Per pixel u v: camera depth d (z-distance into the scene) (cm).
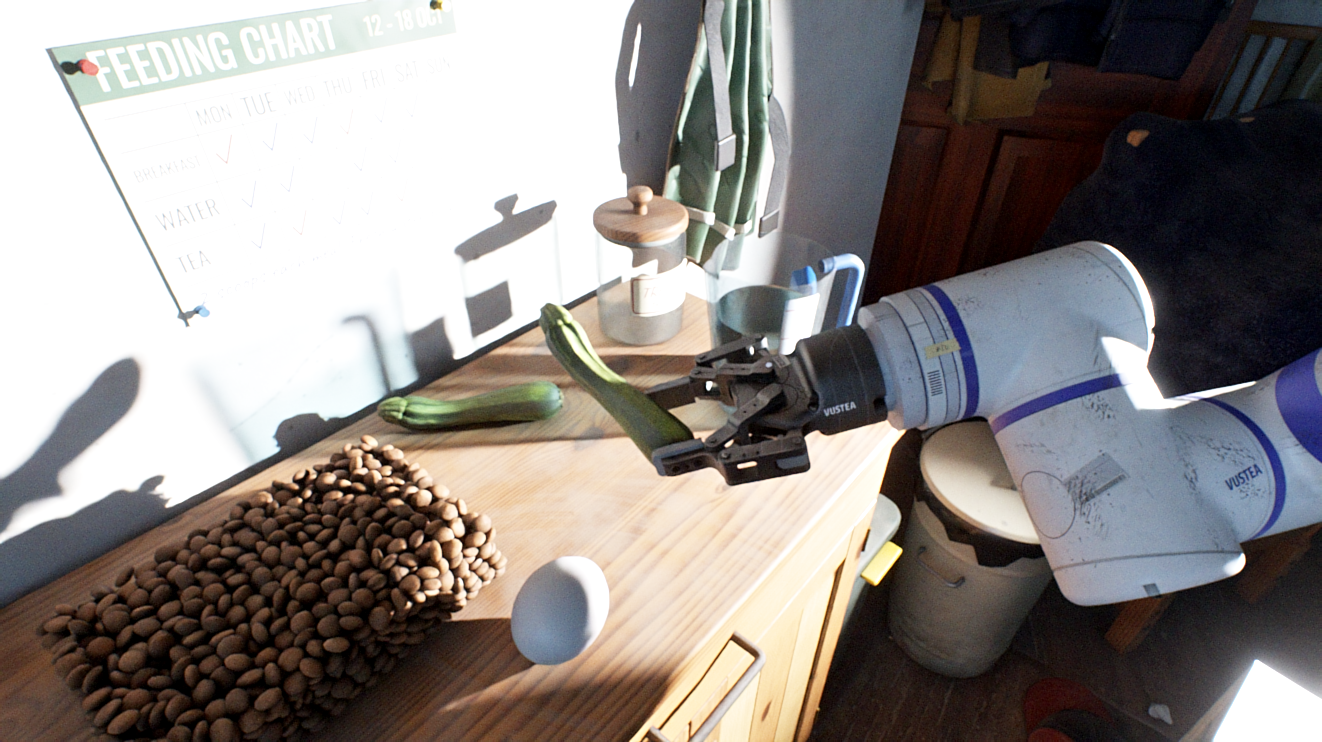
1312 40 263.9
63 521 54.3
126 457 56.0
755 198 102.9
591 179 83.7
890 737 124.6
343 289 64.6
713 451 47.0
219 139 51.8
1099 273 44.5
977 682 133.2
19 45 41.9
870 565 106.2
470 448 65.7
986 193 165.3
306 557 48.0
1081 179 156.3
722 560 55.4
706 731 52.9
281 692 40.3
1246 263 107.7
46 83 43.5
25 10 41.5
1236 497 40.7
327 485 53.2
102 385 52.6
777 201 100.9
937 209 170.0
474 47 64.9
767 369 50.3
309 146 56.9
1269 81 277.0
